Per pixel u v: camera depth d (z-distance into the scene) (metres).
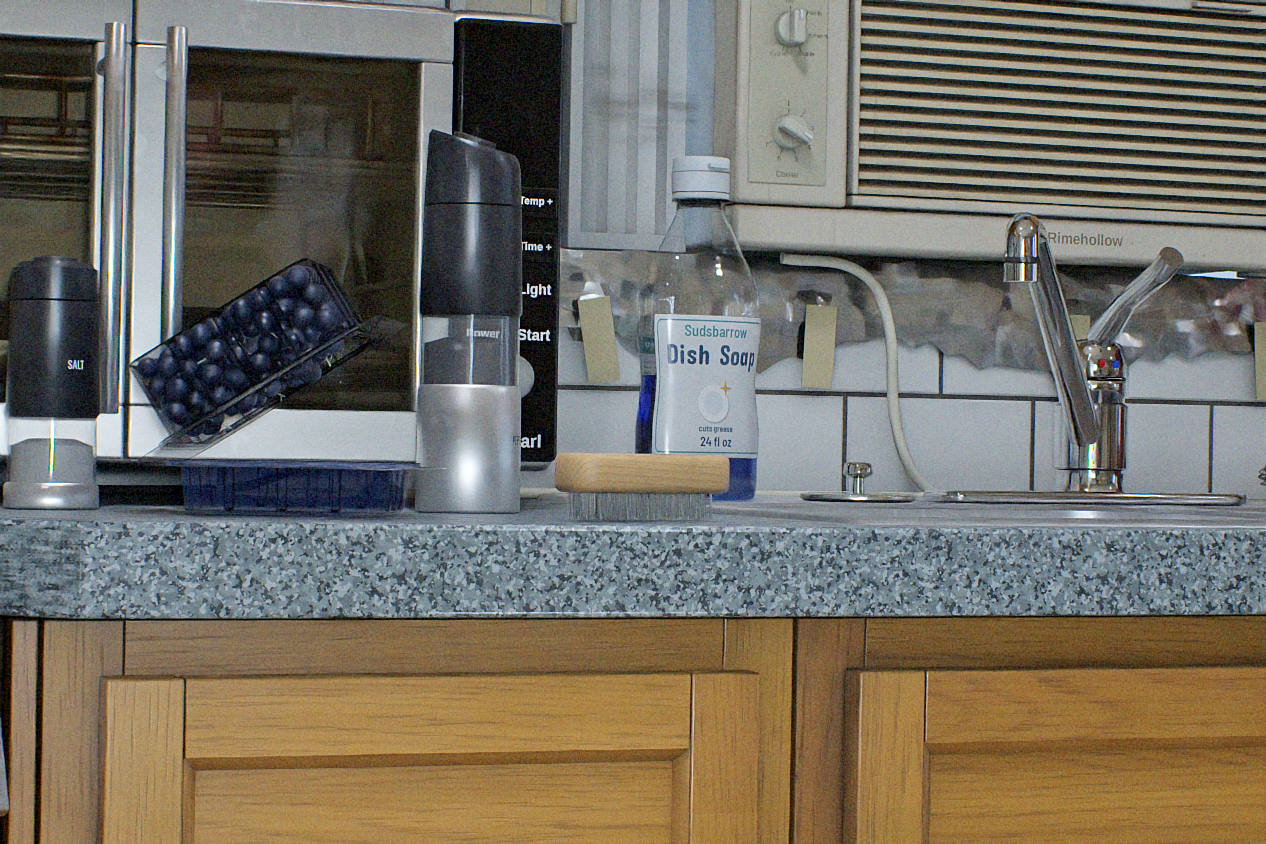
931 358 2.184
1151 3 2.177
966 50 2.159
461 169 1.595
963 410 2.193
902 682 1.488
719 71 2.093
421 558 1.388
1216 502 2.119
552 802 1.430
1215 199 2.212
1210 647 1.572
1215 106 2.199
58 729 1.362
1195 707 1.546
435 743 1.403
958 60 2.125
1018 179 2.144
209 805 1.372
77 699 1.365
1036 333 2.208
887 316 2.139
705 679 1.450
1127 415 2.104
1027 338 2.204
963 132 2.128
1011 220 1.891
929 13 2.118
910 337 2.171
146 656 1.376
